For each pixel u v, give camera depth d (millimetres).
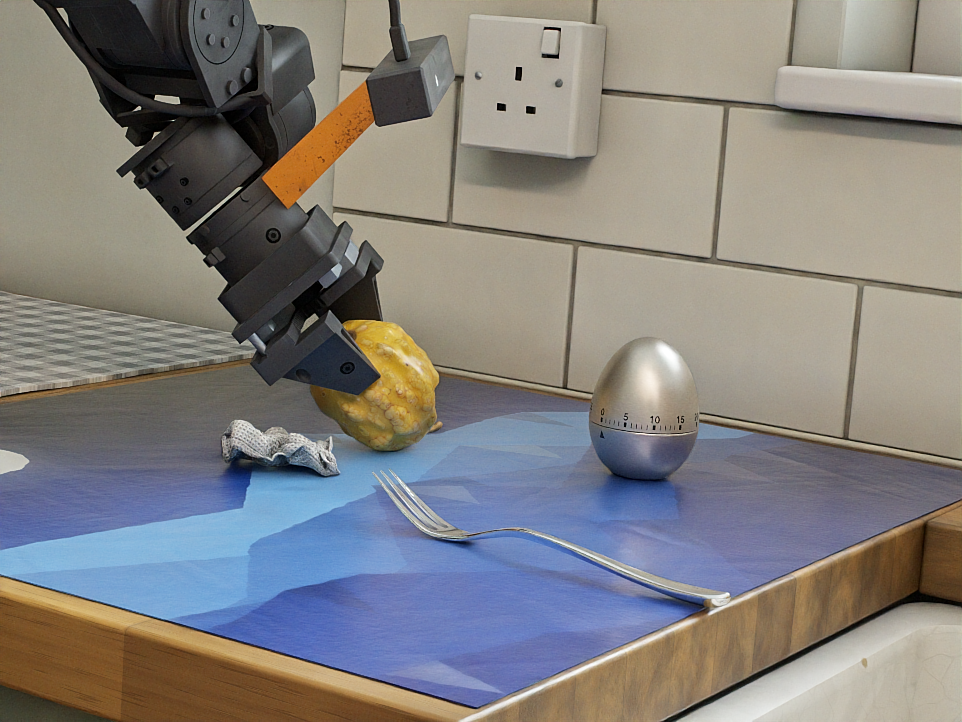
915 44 1362
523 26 1340
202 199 1115
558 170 1378
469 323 1428
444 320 1438
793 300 1296
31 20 1632
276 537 967
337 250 1113
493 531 966
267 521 995
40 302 1602
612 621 870
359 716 759
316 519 1005
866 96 1235
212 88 1084
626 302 1360
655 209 1342
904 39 1353
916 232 1250
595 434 1136
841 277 1281
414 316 1452
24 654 849
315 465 1087
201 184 1113
